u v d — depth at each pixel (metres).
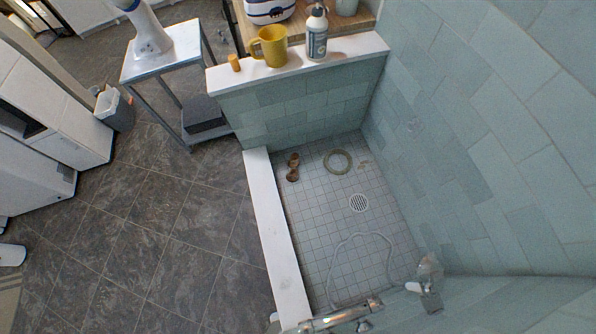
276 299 0.812
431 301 0.485
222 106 0.802
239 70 0.746
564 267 0.332
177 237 1.337
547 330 0.233
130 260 1.279
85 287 1.200
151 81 2.025
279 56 0.694
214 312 1.136
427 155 0.736
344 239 1.001
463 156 0.575
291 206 1.087
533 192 0.387
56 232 1.378
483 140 0.494
